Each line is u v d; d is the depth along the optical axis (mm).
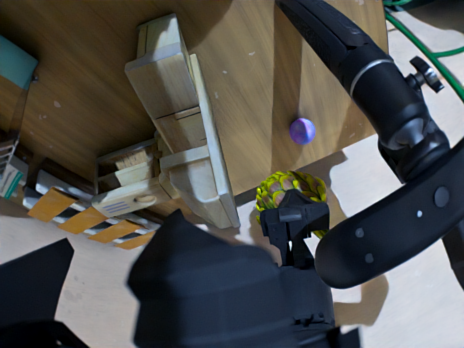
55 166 294
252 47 241
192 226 74
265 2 198
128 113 273
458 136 517
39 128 239
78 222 367
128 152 312
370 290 510
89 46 187
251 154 405
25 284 79
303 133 336
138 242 493
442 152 86
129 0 162
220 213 180
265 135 372
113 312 478
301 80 294
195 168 174
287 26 225
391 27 752
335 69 139
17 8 121
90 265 486
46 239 397
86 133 277
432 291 420
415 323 406
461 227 164
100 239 441
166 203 473
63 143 276
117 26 181
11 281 71
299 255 221
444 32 636
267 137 377
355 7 207
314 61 272
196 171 172
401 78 107
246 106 313
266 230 235
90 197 361
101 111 258
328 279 121
